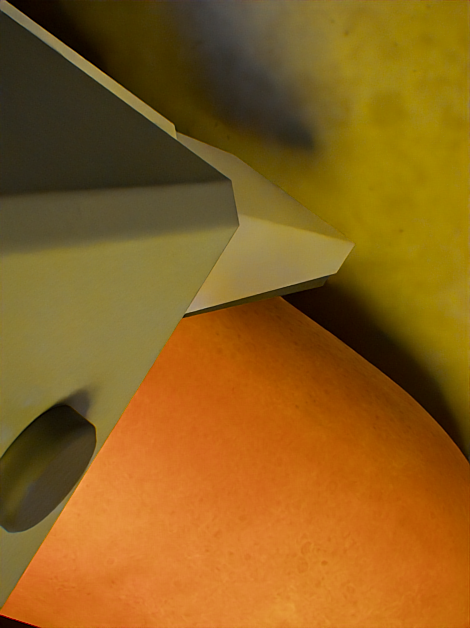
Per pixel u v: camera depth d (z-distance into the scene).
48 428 0.079
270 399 0.161
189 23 0.183
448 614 0.165
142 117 0.087
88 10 0.187
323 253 0.160
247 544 0.158
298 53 0.179
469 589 0.166
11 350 0.072
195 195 0.082
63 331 0.076
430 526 0.163
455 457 0.171
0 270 0.067
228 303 0.148
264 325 0.165
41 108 0.079
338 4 0.176
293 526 0.159
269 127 0.182
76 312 0.076
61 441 0.079
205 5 0.181
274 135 0.182
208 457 0.157
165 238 0.079
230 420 0.159
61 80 0.085
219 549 0.158
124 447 0.155
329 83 0.178
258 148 0.183
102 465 0.155
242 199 0.141
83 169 0.075
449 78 0.173
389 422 0.166
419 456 0.166
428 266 0.179
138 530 0.157
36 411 0.079
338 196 0.181
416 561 0.162
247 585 0.159
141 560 0.158
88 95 0.085
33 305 0.071
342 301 0.184
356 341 0.185
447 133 0.175
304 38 0.178
